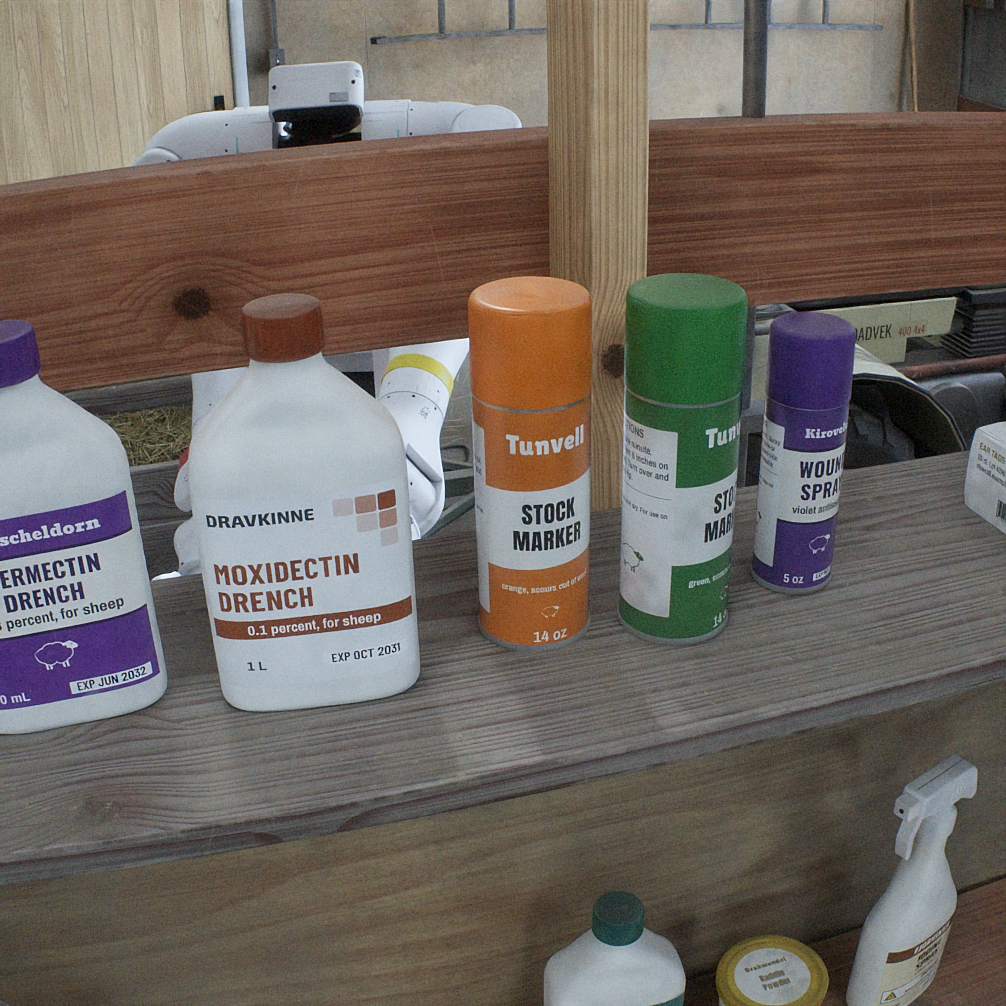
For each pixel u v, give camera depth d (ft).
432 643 2.307
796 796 3.342
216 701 2.150
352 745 2.037
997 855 3.791
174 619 2.394
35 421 1.853
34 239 2.441
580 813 3.129
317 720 2.100
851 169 2.904
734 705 2.110
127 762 1.994
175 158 5.363
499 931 3.247
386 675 2.119
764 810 3.329
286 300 1.913
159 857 1.864
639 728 2.062
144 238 2.511
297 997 3.157
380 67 16.189
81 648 2.012
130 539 1.986
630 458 2.175
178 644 2.314
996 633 2.271
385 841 2.988
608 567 2.542
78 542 1.931
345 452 1.922
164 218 2.505
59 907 2.807
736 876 3.423
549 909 3.262
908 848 3.035
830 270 3.012
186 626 2.371
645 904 3.364
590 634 2.322
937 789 2.981
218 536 1.944
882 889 3.668
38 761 1.991
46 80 14.974
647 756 2.052
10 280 2.462
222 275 2.595
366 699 2.134
